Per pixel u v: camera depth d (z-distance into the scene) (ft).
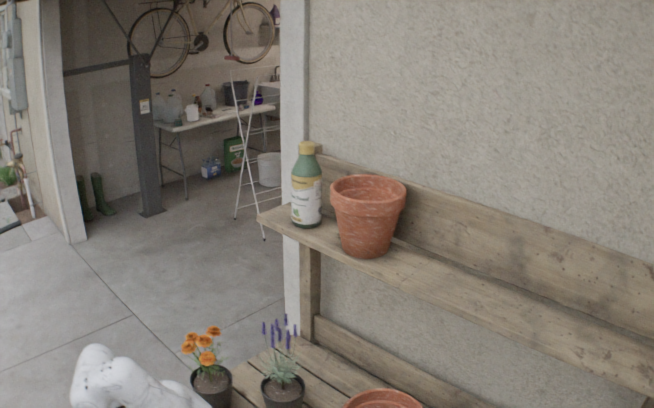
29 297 9.551
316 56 3.907
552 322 2.594
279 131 19.505
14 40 11.305
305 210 3.667
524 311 2.715
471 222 3.093
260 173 16.018
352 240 3.259
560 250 2.678
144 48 14.074
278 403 3.500
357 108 3.772
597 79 2.409
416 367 4.120
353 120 3.837
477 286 2.989
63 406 6.743
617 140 2.425
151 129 12.988
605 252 2.461
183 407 2.606
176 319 9.340
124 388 2.341
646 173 2.338
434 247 3.366
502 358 3.435
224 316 9.527
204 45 14.354
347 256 3.351
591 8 2.287
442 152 3.348
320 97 4.013
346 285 4.459
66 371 7.553
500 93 2.900
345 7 3.545
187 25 13.760
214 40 15.927
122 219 13.537
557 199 2.819
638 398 2.631
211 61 16.125
